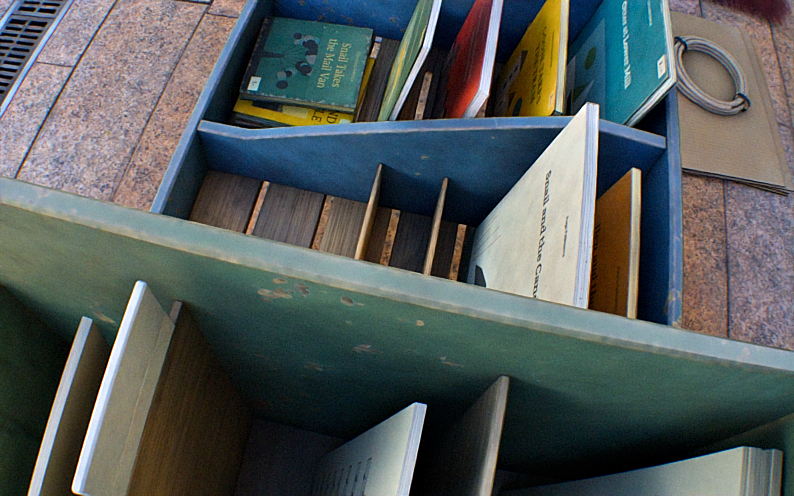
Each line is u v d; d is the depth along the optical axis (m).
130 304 0.230
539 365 0.265
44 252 0.274
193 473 0.355
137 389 0.243
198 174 0.753
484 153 0.646
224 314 0.289
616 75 0.643
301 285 0.237
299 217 0.766
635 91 0.588
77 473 0.199
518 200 0.617
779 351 0.232
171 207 0.686
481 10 0.712
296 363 0.338
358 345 0.287
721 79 1.293
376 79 0.869
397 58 0.798
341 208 0.776
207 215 0.755
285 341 0.306
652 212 0.584
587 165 0.488
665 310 0.505
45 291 0.336
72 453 0.273
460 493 0.304
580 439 0.379
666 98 0.601
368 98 0.853
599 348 0.236
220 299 0.272
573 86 0.764
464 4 0.817
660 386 0.264
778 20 1.441
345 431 0.499
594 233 0.597
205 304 0.283
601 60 0.695
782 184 1.183
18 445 0.398
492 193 0.707
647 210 0.599
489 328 0.238
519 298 0.233
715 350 0.230
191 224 0.234
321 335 0.285
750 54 1.357
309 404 0.430
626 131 0.580
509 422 0.367
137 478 0.255
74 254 0.265
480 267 0.673
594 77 0.703
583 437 0.373
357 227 0.767
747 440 0.311
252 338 0.314
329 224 0.765
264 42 0.817
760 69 1.339
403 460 0.252
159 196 0.666
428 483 0.436
